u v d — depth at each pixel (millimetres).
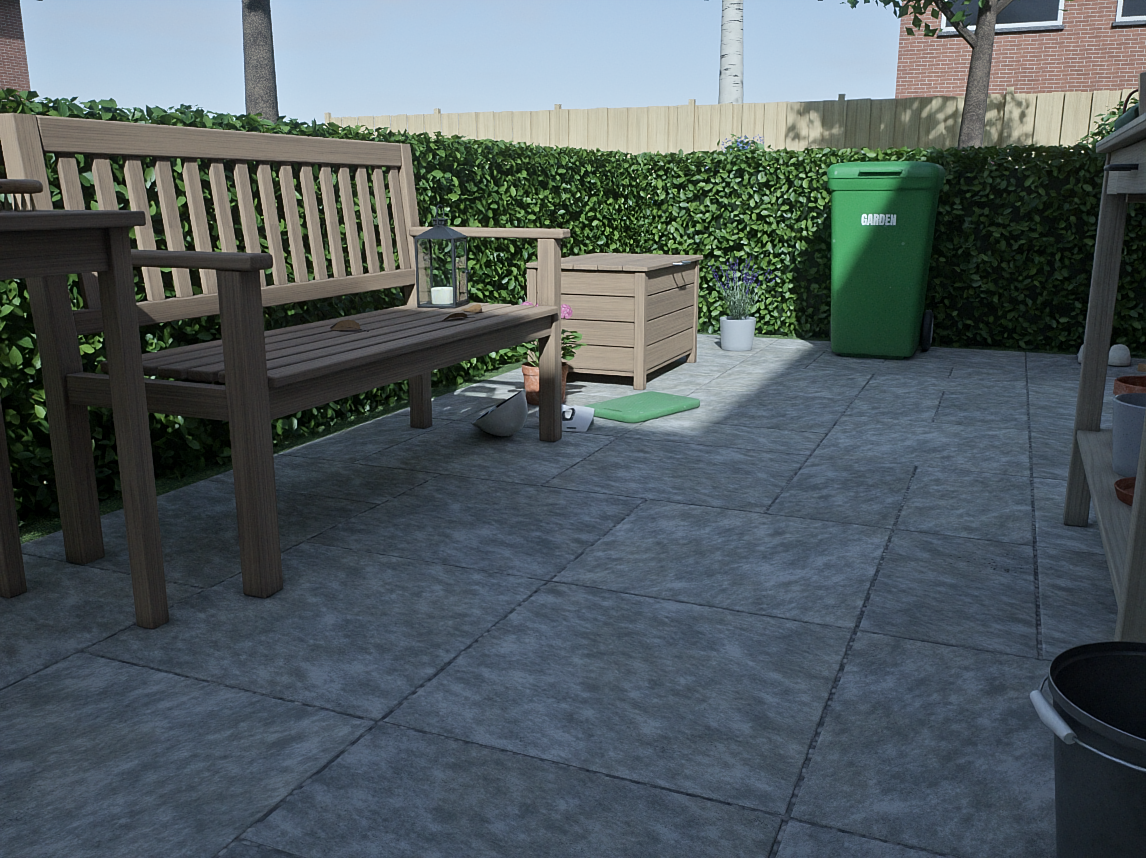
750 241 5367
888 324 4613
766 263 5375
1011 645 1726
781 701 1536
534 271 4016
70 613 1858
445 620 1828
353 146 2885
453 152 4021
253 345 1826
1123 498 1750
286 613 1858
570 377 4224
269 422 1885
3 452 1882
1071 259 4825
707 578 2026
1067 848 1100
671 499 2547
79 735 1440
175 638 1754
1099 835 1044
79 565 2100
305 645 1727
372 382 2201
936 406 3652
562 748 1407
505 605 1894
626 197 5909
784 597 1931
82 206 2062
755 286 5428
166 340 2692
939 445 3089
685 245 5522
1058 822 1120
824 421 3413
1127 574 1258
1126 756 994
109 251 1632
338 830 1227
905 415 3505
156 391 1928
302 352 2171
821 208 5176
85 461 2078
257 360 1839
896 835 1217
